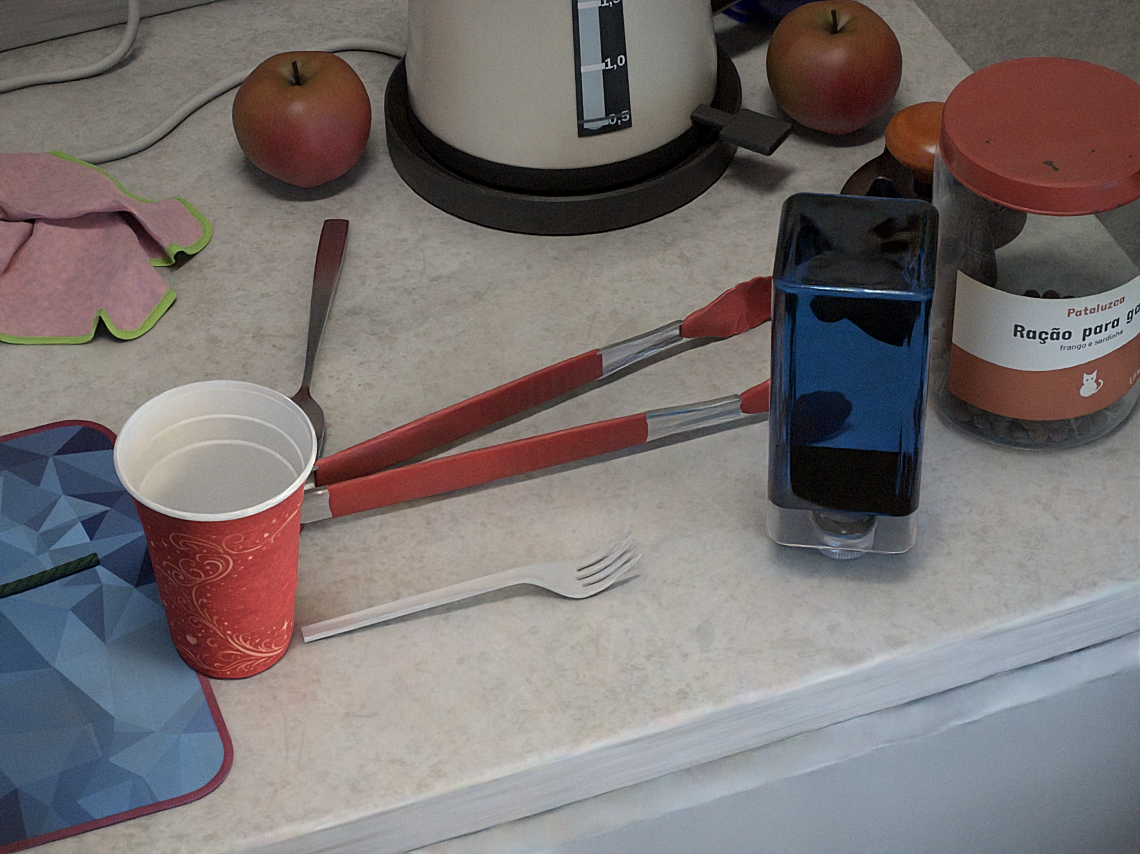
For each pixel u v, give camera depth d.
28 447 1.270
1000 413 1.231
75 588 1.202
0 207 1.382
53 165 1.418
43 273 1.356
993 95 1.196
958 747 1.234
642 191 1.365
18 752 1.133
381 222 1.387
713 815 1.204
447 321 1.329
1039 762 1.263
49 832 1.101
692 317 1.292
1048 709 1.240
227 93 1.474
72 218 1.380
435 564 1.208
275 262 1.366
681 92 1.364
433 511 1.233
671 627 1.176
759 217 1.380
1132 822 1.322
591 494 1.237
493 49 1.328
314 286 1.342
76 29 1.518
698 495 1.235
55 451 1.267
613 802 1.185
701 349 1.308
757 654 1.163
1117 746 1.277
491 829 1.174
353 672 1.163
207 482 1.157
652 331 1.287
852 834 1.248
